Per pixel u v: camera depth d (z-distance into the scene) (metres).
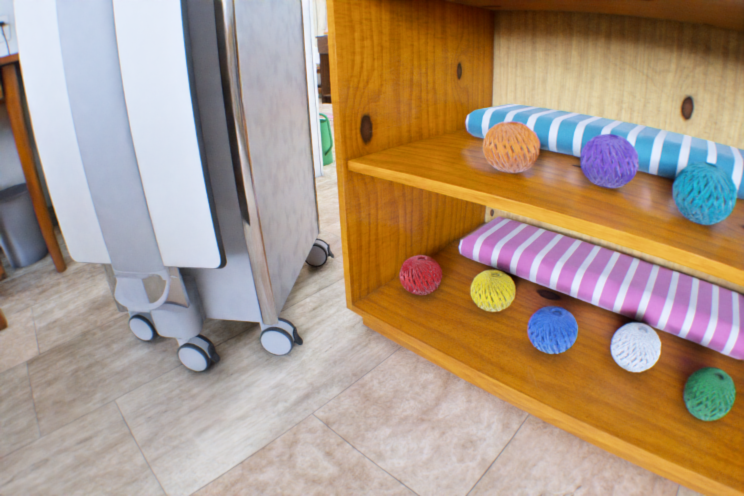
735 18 0.428
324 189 1.775
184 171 0.542
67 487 0.492
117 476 0.532
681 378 0.561
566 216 0.460
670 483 0.467
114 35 0.452
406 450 0.605
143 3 0.434
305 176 0.993
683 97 0.678
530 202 0.499
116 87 0.482
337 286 1.062
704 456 0.416
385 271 0.888
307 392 0.729
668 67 0.678
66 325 0.903
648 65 0.709
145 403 0.688
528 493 0.509
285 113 0.816
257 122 0.666
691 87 0.657
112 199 0.557
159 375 0.761
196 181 0.547
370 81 0.688
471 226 1.130
